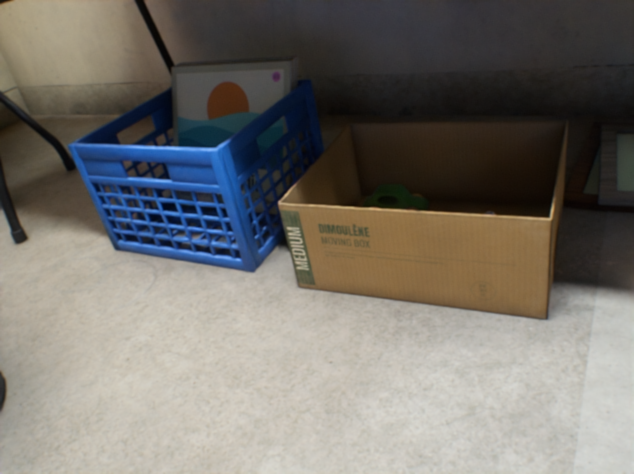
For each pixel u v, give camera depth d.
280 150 1.147
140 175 1.227
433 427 0.674
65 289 1.098
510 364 0.734
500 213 1.033
